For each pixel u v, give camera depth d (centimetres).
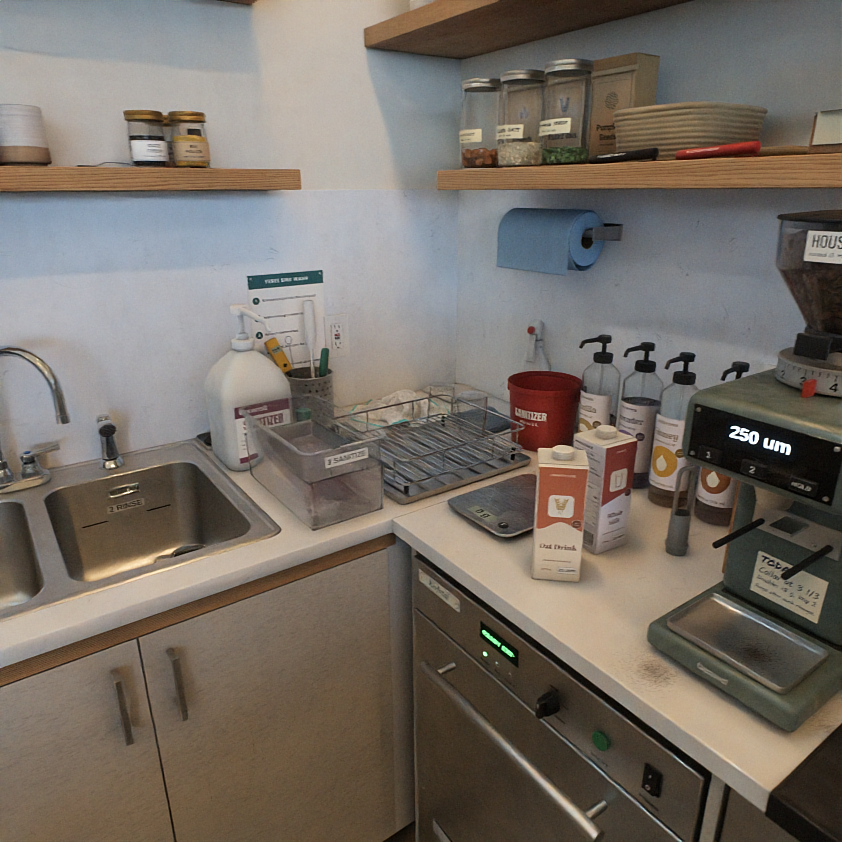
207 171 124.9
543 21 132.8
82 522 135.3
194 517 147.4
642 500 124.3
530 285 166.2
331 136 157.7
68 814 99.5
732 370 105.6
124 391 145.1
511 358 177.7
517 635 98.2
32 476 131.0
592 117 127.0
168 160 124.6
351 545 114.5
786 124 110.3
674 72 124.7
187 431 156.0
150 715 103.0
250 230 151.5
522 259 148.5
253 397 134.3
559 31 141.4
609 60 121.1
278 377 137.5
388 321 180.5
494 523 112.5
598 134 126.6
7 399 132.4
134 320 142.3
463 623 110.0
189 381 153.0
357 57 156.0
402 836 157.6
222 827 117.8
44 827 97.8
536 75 122.1
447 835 132.6
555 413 143.2
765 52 110.8
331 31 150.8
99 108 128.8
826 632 78.2
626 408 124.7
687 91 123.3
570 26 137.1
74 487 132.7
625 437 102.9
